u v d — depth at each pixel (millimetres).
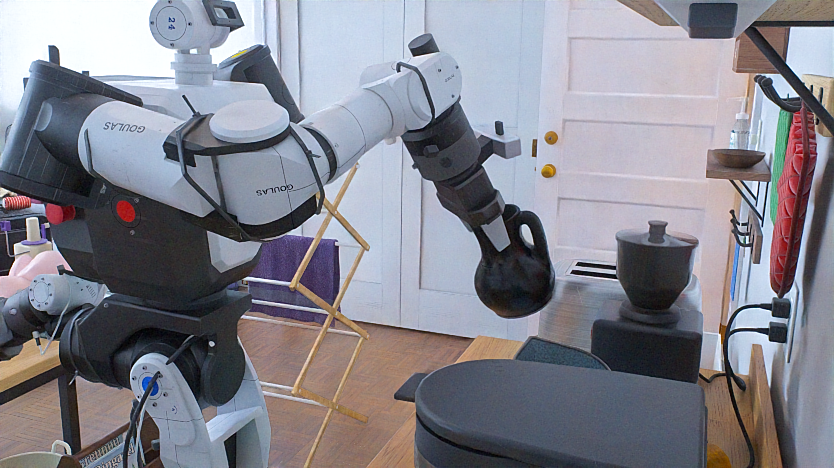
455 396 614
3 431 2972
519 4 3562
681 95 3252
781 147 1170
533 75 3597
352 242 4138
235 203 780
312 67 4003
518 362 684
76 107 832
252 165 748
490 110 3716
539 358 839
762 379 1213
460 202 1012
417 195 3934
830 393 811
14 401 3223
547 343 838
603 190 3442
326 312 2721
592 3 3302
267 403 3239
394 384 3446
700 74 3211
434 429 579
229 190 775
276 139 747
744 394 1298
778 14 495
